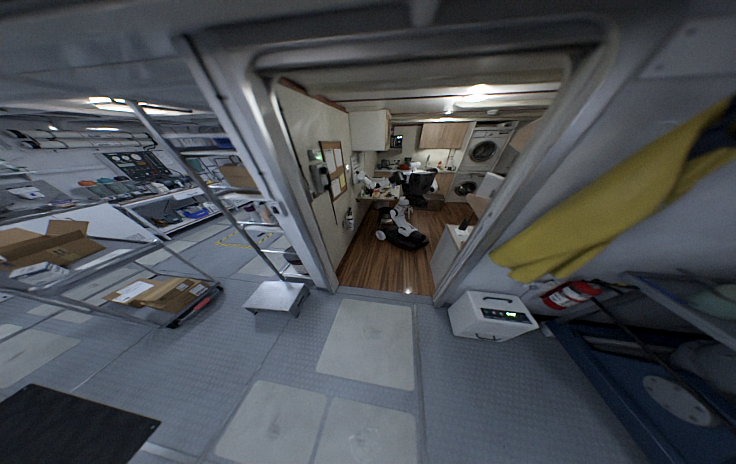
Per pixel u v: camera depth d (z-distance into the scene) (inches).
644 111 16.49
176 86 30.84
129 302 50.41
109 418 34.88
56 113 57.61
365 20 14.45
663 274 31.21
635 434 30.12
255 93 20.95
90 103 46.70
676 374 26.05
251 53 17.11
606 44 14.85
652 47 13.27
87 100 43.36
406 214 127.36
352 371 41.52
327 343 47.29
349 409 35.68
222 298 61.31
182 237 100.71
